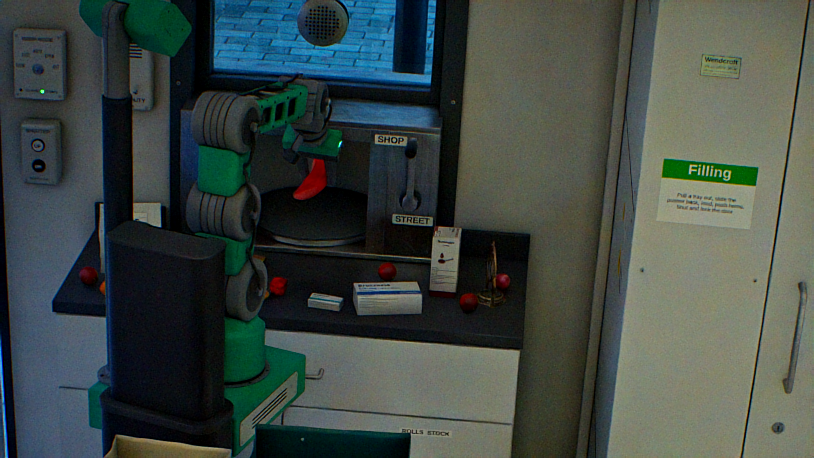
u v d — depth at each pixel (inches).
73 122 154.53
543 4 147.38
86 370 148.63
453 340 145.54
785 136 125.31
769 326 132.61
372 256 156.10
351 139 150.91
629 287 131.71
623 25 146.22
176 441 123.53
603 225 155.06
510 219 157.03
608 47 148.90
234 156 122.74
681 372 134.87
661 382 135.37
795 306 131.70
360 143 164.21
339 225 159.34
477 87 151.26
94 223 159.18
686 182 127.43
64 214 158.88
